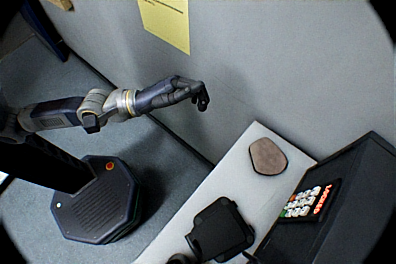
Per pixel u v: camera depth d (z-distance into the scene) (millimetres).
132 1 556
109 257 1064
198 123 912
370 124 320
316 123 418
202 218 423
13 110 437
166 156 1362
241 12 350
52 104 401
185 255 395
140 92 369
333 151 438
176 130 1274
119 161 1098
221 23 402
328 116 381
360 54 255
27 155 616
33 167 671
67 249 1078
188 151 1376
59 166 775
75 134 1463
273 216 427
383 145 259
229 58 465
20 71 1850
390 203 218
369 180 236
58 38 1948
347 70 288
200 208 441
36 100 1643
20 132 427
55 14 1310
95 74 1760
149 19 568
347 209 221
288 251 268
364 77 274
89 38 1139
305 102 400
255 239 406
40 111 389
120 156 1370
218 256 385
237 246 394
